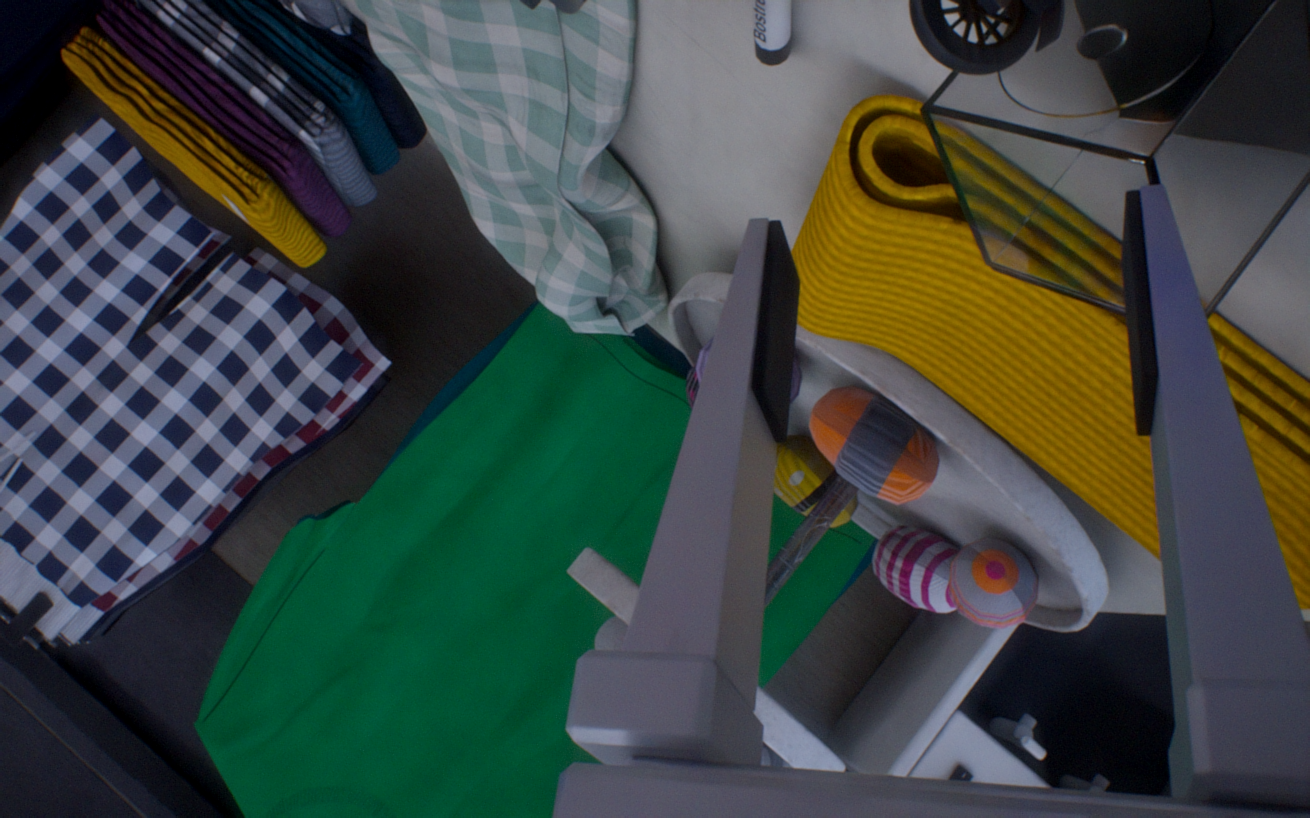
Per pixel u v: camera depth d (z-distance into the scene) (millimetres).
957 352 601
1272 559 133
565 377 1309
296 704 1226
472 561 1258
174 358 1285
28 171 1587
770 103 593
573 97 721
